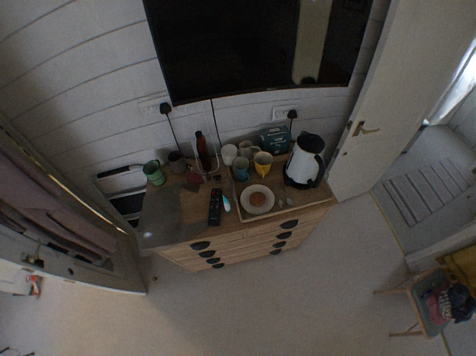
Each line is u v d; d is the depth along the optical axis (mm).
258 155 854
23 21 252
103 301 1166
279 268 1368
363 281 1242
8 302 955
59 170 766
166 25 374
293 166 767
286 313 1162
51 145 638
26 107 454
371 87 637
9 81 350
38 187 525
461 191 1651
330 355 942
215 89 575
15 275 954
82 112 592
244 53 495
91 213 1080
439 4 330
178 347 1014
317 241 1480
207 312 1180
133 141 799
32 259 416
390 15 397
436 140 2278
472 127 2024
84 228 777
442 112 2261
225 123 867
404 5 350
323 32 469
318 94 836
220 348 1023
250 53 499
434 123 2490
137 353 953
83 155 757
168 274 1346
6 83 347
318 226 1560
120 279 1004
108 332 1018
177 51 442
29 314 949
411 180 1801
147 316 1136
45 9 264
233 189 801
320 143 684
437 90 725
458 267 714
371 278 1247
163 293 1253
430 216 1510
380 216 1571
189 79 523
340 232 1512
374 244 1416
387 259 1321
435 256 973
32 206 463
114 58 488
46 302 1061
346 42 502
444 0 314
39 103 474
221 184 861
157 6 327
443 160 1993
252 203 777
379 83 626
